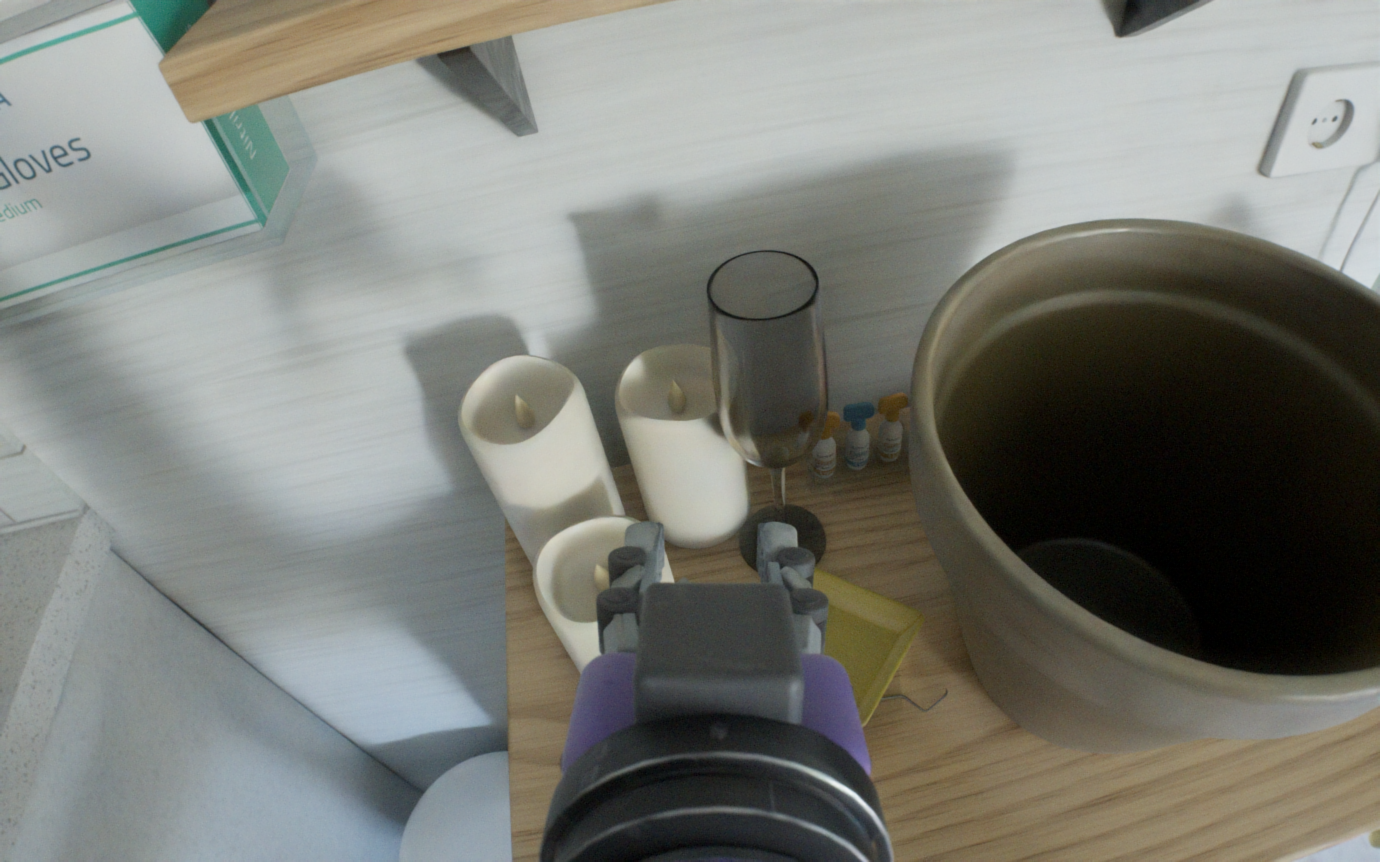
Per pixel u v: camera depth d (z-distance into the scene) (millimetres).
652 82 399
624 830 124
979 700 426
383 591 714
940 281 530
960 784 397
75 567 540
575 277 486
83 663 548
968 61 410
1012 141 452
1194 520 417
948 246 508
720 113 418
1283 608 348
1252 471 377
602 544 439
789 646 147
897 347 572
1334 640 292
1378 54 425
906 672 445
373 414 546
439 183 424
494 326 505
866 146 444
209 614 707
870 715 400
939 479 275
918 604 472
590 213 454
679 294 508
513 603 515
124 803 551
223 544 631
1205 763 378
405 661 820
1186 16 399
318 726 890
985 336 372
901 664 449
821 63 403
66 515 557
